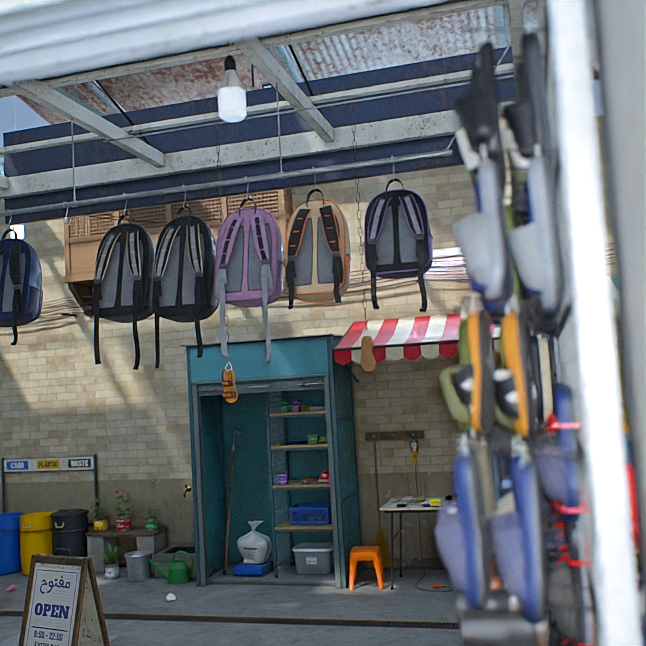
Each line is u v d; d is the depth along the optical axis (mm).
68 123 4830
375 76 4298
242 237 3370
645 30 840
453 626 5842
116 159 4720
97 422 8630
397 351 6880
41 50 1635
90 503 8593
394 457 7689
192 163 4517
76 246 8375
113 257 3530
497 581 1812
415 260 3112
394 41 7089
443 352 6766
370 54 7289
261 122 4471
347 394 7655
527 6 6648
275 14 1491
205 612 6497
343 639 5602
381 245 3162
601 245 1235
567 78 1266
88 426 8658
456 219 7662
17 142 4927
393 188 7858
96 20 1598
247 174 4475
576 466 1607
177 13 1543
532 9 6669
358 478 7776
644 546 1232
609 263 7134
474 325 1580
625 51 1002
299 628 5917
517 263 1498
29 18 1635
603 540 1208
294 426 7963
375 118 4283
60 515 8186
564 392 1654
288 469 7946
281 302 8116
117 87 7814
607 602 1201
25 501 8824
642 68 879
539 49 1559
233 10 1516
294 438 7955
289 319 8080
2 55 1661
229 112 2819
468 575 1456
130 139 4187
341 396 7419
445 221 7691
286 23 1499
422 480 7599
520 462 1495
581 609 1665
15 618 6653
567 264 1660
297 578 7308
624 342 1281
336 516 7056
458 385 1561
